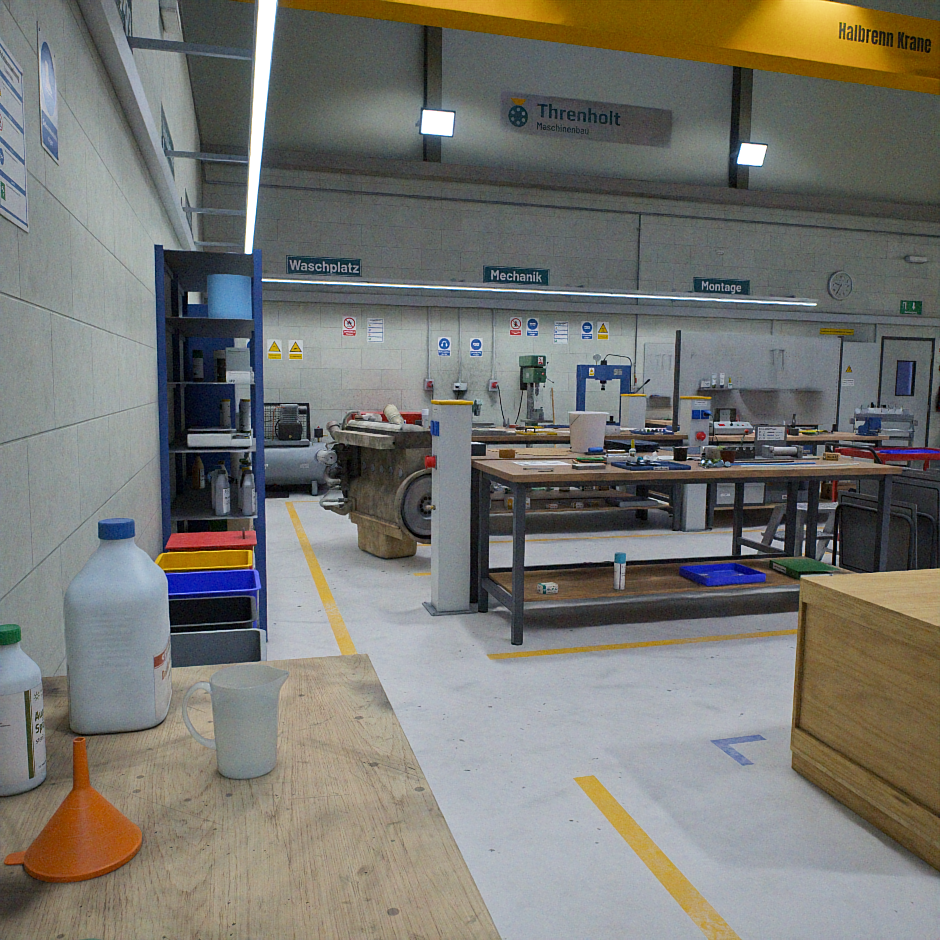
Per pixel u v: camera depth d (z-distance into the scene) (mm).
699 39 9271
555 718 3382
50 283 1739
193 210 5942
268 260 9830
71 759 1089
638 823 2576
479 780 2846
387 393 10389
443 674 3876
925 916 2126
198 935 747
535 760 3002
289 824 938
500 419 10826
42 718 1017
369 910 787
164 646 1214
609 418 11243
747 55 9500
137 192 3305
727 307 11542
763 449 5215
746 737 3214
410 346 10402
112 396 2570
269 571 5910
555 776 2881
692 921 2104
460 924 768
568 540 7214
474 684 3752
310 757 1107
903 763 2458
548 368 10928
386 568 6053
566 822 2578
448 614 4860
